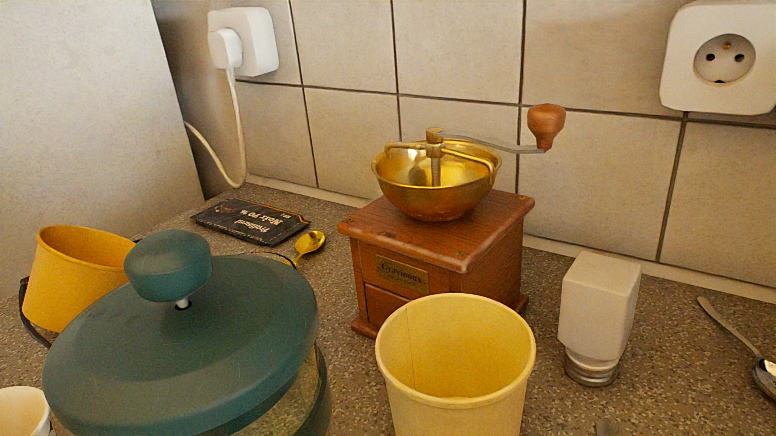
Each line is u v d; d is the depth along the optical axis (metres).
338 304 0.520
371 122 0.646
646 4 0.434
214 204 0.759
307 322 0.207
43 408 0.334
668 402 0.385
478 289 0.409
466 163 0.456
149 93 0.712
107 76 0.661
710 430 0.362
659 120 0.466
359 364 0.442
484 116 0.558
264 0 0.656
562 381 0.410
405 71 0.588
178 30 0.783
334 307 0.516
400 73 0.592
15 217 0.605
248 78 0.732
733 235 0.474
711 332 0.448
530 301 0.503
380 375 0.429
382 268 0.426
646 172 0.492
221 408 0.175
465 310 0.360
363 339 0.470
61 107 0.623
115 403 0.173
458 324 0.366
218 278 0.229
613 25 0.454
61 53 0.612
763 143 0.432
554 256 0.571
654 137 0.475
